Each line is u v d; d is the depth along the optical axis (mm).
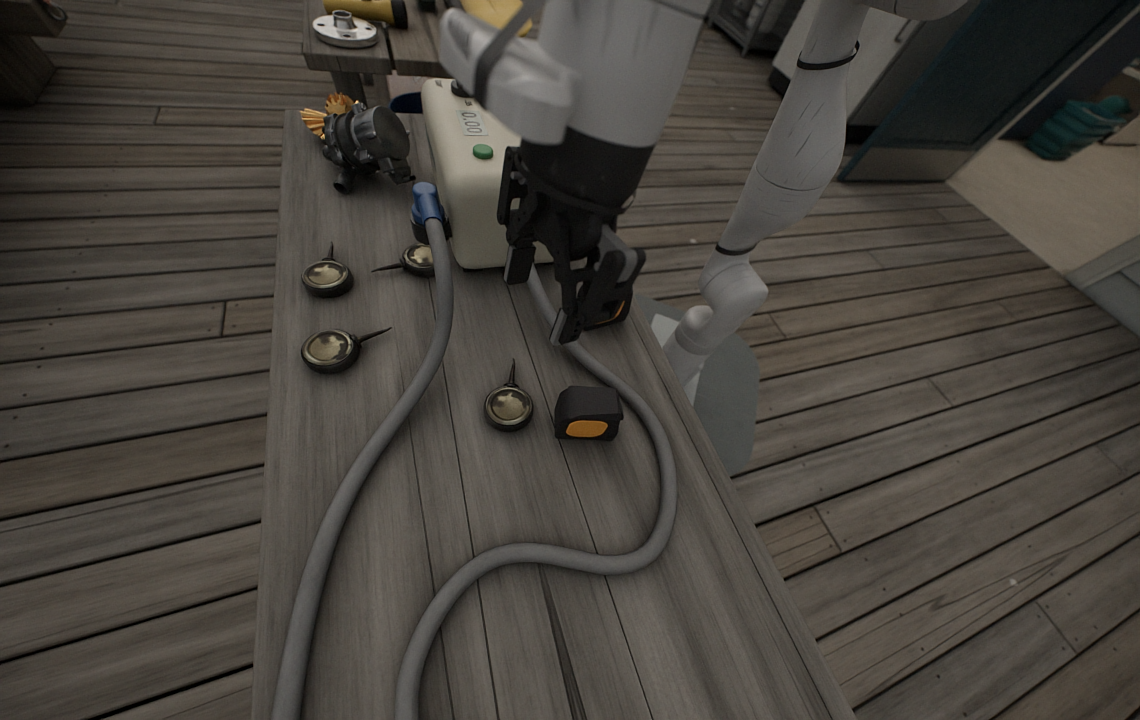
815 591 995
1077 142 3015
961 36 1658
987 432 1400
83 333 1015
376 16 793
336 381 420
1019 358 1666
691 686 331
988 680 955
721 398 899
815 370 1414
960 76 1845
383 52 749
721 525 411
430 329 477
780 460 1188
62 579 755
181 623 752
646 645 341
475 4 916
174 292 1126
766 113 2604
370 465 369
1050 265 2167
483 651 319
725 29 3232
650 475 427
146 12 1904
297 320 451
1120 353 1825
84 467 859
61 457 861
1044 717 934
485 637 324
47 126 1384
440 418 419
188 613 761
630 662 333
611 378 466
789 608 379
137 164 1364
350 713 286
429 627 308
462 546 357
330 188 579
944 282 1881
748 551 401
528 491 394
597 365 469
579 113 176
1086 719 948
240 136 1539
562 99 145
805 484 1155
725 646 352
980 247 2137
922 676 933
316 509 352
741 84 2807
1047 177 2903
